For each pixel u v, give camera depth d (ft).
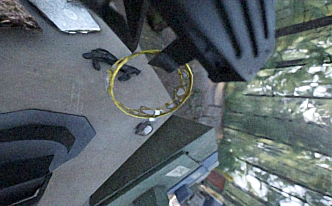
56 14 0.518
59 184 0.703
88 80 0.719
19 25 0.393
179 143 1.451
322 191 24.064
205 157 2.458
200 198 13.598
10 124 0.488
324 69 17.231
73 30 0.586
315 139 20.276
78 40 0.638
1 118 0.466
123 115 0.996
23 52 0.493
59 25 0.538
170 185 2.013
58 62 0.589
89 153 0.817
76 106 0.694
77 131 0.704
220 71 0.188
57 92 0.610
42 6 0.483
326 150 17.333
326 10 18.462
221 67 0.186
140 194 1.396
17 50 0.479
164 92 1.449
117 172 1.333
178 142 1.473
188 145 1.411
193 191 3.753
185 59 0.185
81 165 0.789
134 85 1.029
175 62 0.214
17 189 0.319
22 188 0.327
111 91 0.299
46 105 0.585
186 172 2.052
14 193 0.316
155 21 3.667
